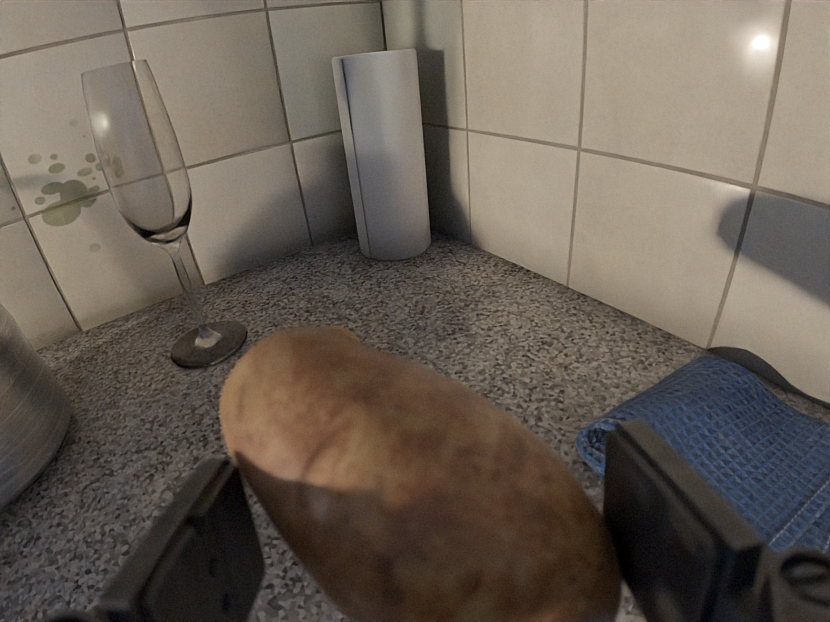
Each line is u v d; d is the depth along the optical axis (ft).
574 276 1.446
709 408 0.837
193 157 1.528
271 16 1.483
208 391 1.175
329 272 1.726
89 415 1.116
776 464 0.746
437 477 0.234
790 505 0.671
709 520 0.183
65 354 1.384
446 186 1.826
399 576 0.212
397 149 1.539
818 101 0.723
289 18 1.522
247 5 1.421
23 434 0.868
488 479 0.242
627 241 1.231
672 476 0.219
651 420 0.819
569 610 0.217
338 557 0.224
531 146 1.386
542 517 0.237
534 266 1.583
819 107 0.726
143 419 1.094
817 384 0.910
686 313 1.155
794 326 0.920
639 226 1.181
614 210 1.228
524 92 1.323
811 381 0.921
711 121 0.919
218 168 1.596
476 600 0.208
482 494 0.234
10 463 0.829
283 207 1.811
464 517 0.223
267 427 0.269
